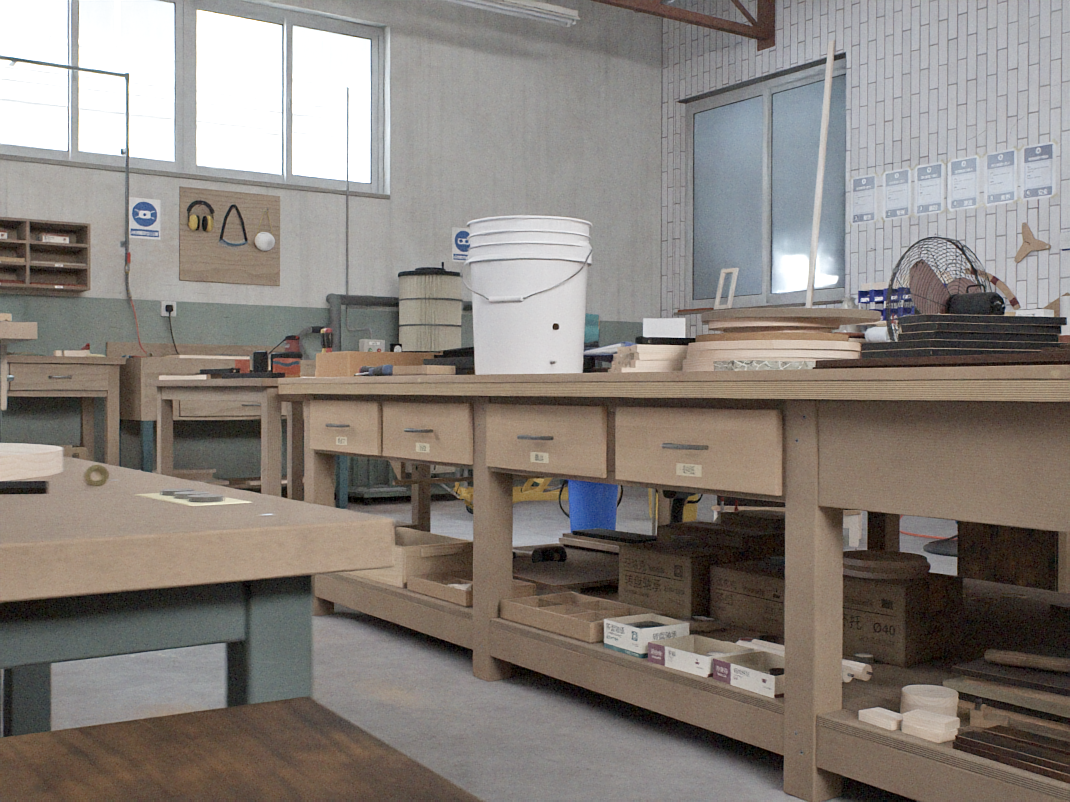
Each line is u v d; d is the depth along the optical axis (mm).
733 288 8601
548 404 2631
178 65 7146
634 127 8995
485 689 2763
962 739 1787
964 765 1765
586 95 8739
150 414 6302
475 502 2874
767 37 8195
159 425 4767
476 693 2727
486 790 2065
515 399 2738
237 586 594
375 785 415
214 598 587
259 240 7266
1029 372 1606
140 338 6942
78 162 6724
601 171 8824
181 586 546
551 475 2623
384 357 3519
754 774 2157
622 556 3000
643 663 2369
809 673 2007
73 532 541
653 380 2242
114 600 560
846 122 7662
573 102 8673
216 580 554
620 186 8926
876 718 1932
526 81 8440
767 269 8398
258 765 437
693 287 9024
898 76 7327
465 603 2971
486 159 8260
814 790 2002
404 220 7906
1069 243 6369
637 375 2280
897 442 1862
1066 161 6425
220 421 7216
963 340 2083
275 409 3872
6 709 1074
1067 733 1891
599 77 8804
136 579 533
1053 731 1902
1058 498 1641
